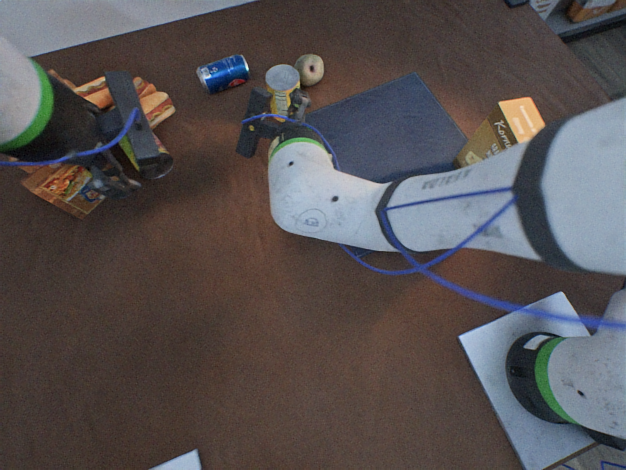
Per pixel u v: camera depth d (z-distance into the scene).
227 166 0.723
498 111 0.557
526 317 0.607
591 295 0.635
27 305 0.614
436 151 0.743
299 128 0.502
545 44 0.863
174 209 0.686
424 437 0.548
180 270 0.641
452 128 0.765
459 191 0.299
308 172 0.408
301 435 0.547
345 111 0.778
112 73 0.401
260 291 0.629
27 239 0.659
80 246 0.655
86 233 0.665
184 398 0.564
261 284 0.634
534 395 0.520
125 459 0.532
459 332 0.608
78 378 0.572
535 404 0.527
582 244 0.206
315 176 0.406
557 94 0.805
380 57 0.840
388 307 0.622
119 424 0.549
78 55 0.829
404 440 0.546
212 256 0.652
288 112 0.587
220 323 0.607
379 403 0.565
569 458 0.541
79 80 0.801
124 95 0.403
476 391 0.574
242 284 0.633
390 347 0.597
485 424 0.556
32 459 0.530
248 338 0.599
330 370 0.582
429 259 0.655
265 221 0.679
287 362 0.586
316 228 0.422
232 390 0.569
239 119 0.767
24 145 0.307
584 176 0.192
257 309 0.617
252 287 0.631
